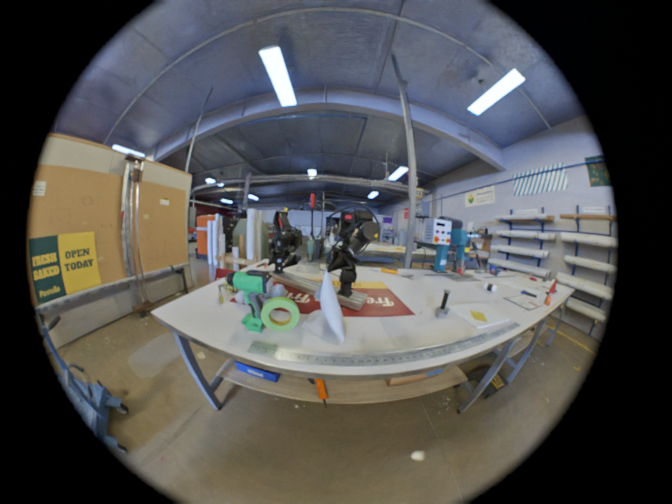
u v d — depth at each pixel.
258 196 11.622
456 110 1.636
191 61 0.777
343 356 0.341
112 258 0.670
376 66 1.374
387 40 0.823
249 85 1.785
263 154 4.877
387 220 10.182
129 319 0.793
